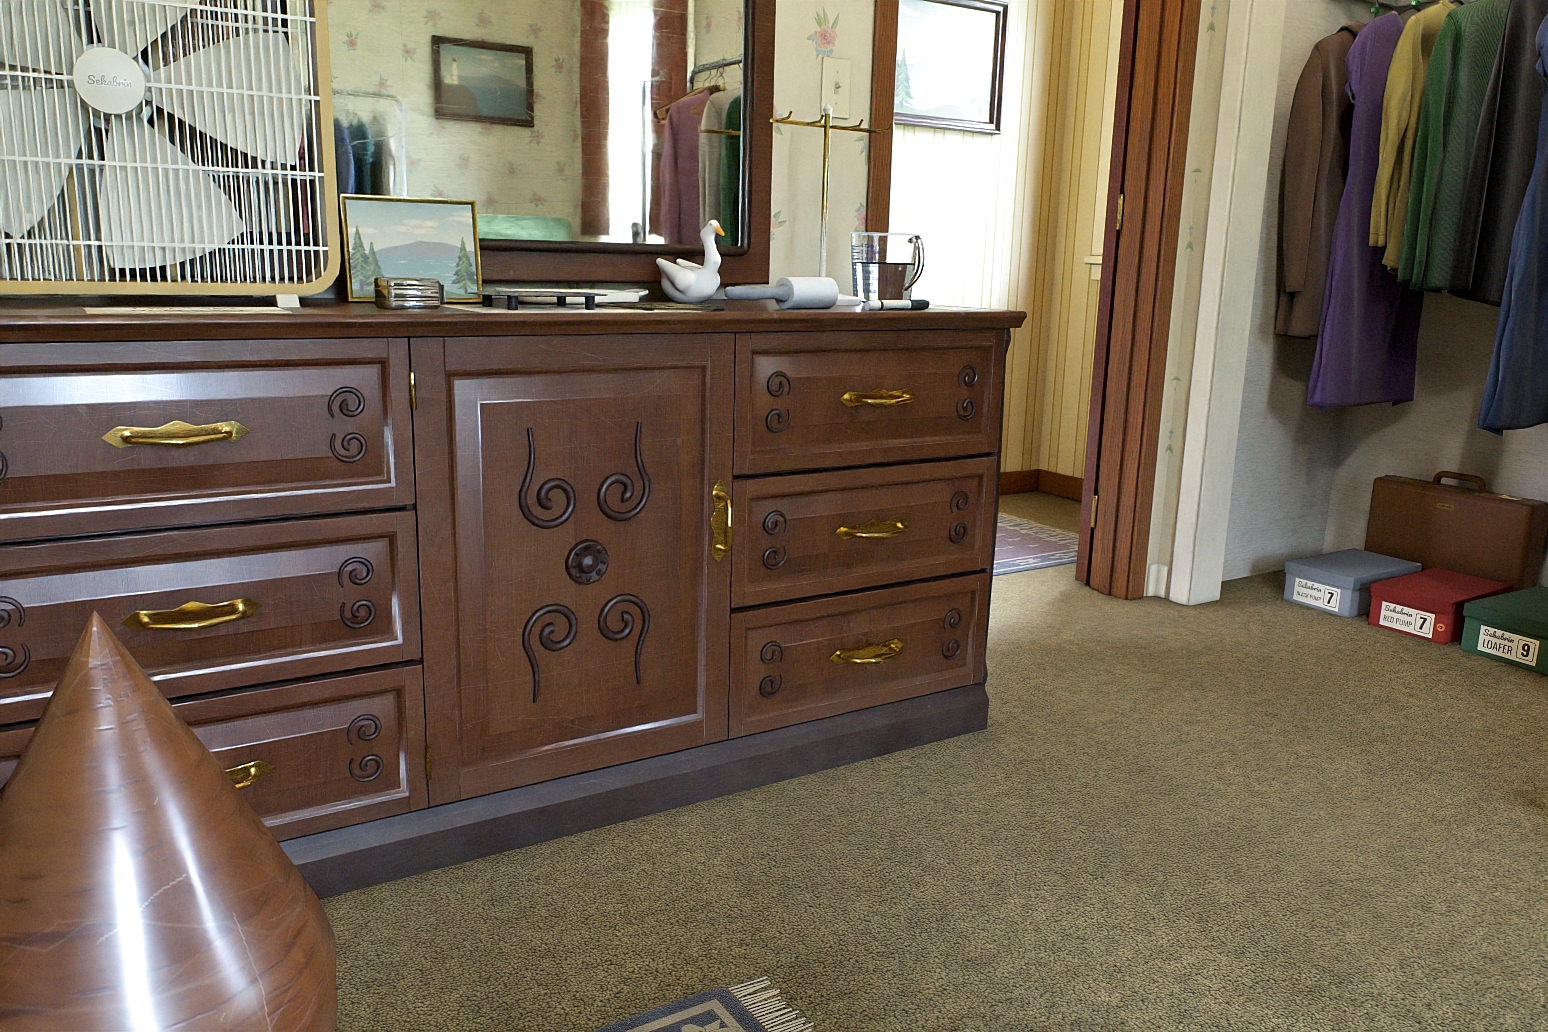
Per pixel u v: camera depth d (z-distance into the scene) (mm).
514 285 2068
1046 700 2397
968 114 4058
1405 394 3209
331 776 1579
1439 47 2643
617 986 1427
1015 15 4091
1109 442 3124
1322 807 1951
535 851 1742
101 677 186
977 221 4181
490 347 1580
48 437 1327
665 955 1492
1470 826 1898
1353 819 1912
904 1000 1414
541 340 1617
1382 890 1694
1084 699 2408
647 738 1838
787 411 1859
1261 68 2830
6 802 184
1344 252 2922
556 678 1733
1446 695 2485
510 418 1616
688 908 1601
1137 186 2953
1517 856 1804
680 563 1809
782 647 1943
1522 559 2976
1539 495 3051
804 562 1941
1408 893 1688
